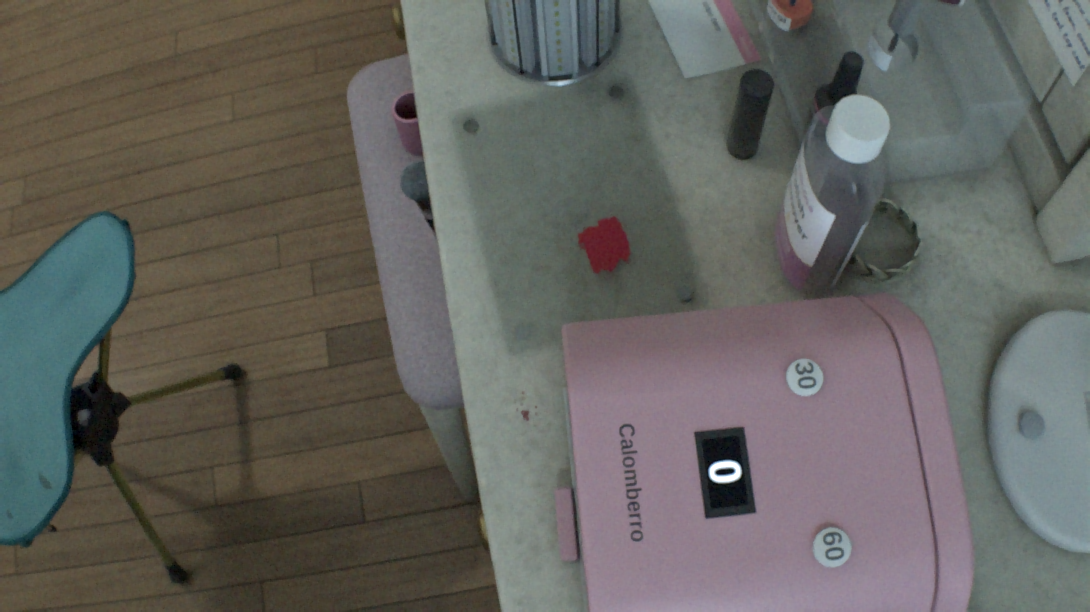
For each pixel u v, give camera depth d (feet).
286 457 4.371
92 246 3.227
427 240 3.097
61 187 4.986
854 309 1.610
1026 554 1.667
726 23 2.130
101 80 5.250
